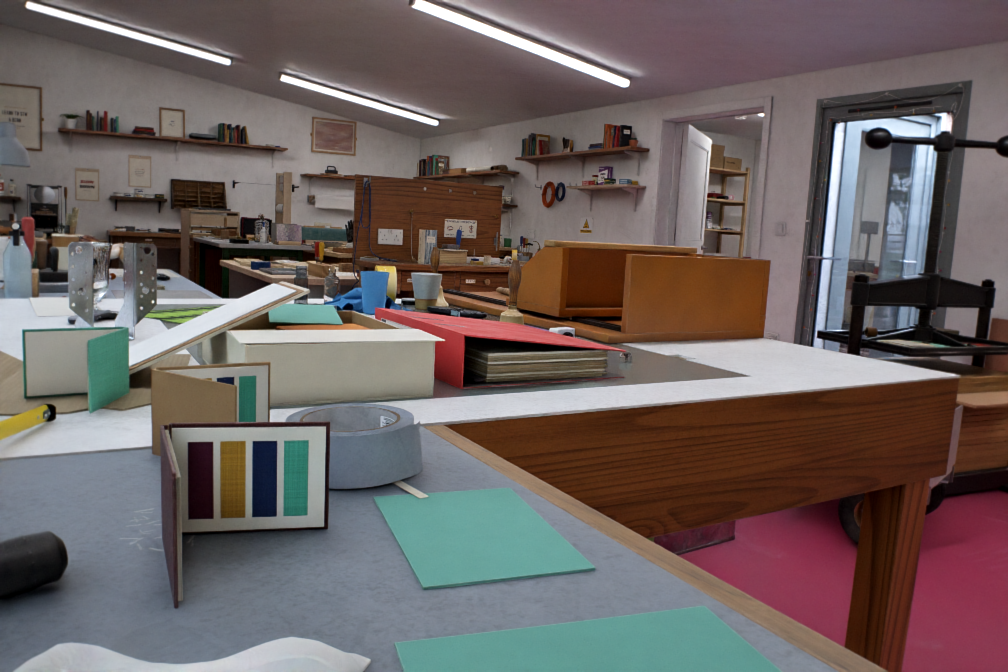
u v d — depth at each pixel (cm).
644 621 43.4
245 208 912.8
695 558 266.0
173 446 50.8
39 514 53.7
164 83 849.3
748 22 431.9
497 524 56.8
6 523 51.8
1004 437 358.5
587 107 690.9
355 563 49.3
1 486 58.6
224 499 52.1
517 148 804.0
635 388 111.5
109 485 60.4
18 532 50.5
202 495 51.7
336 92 800.3
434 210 446.1
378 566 49.1
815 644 42.1
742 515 114.5
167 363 109.2
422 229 444.0
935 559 273.9
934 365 373.6
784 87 509.2
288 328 108.5
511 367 110.1
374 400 95.4
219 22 629.8
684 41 481.4
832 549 279.4
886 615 141.2
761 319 178.0
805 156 496.4
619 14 457.5
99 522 53.1
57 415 79.7
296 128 929.4
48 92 794.2
